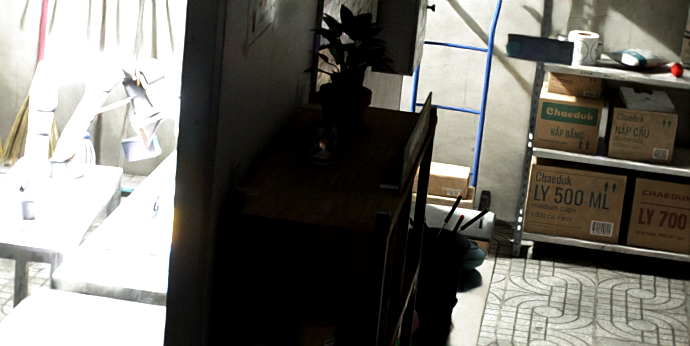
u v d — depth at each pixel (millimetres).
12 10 8389
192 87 3072
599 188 7789
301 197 3354
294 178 3473
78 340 4263
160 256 4794
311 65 4204
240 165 3358
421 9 5481
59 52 8413
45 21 8286
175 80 8368
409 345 4233
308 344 3391
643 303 7475
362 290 3596
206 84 3067
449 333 4725
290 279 3612
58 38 8394
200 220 3138
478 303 4975
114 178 5511
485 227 6379
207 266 3241
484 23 8081
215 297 3363
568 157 7744
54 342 4235
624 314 7318
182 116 3089
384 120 3993
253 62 3430
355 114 3843
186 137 3099
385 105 6062
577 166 7830
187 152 3106
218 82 3113
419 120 3637
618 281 7722
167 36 8314
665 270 7938
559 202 7825
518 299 7364
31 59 8442
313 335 3381
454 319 4831
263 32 3488
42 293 4542
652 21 7969
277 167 3535
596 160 7729
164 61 8350
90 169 5578
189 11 3035
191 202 3131
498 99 8170
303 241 3585
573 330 7074
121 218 5199
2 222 4992
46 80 4878
